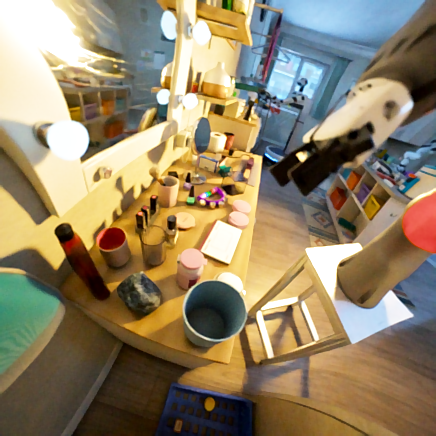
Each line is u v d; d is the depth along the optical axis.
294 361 0.949
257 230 1.805
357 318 0.480
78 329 0.450
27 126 0.189
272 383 0.837
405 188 1.263
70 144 0.200
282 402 0.543
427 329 1.319
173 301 0.409
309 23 2.408
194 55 0.605
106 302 0.359
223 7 0.485
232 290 0.333
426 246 0.340
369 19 2.082
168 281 0.445
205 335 0.364
